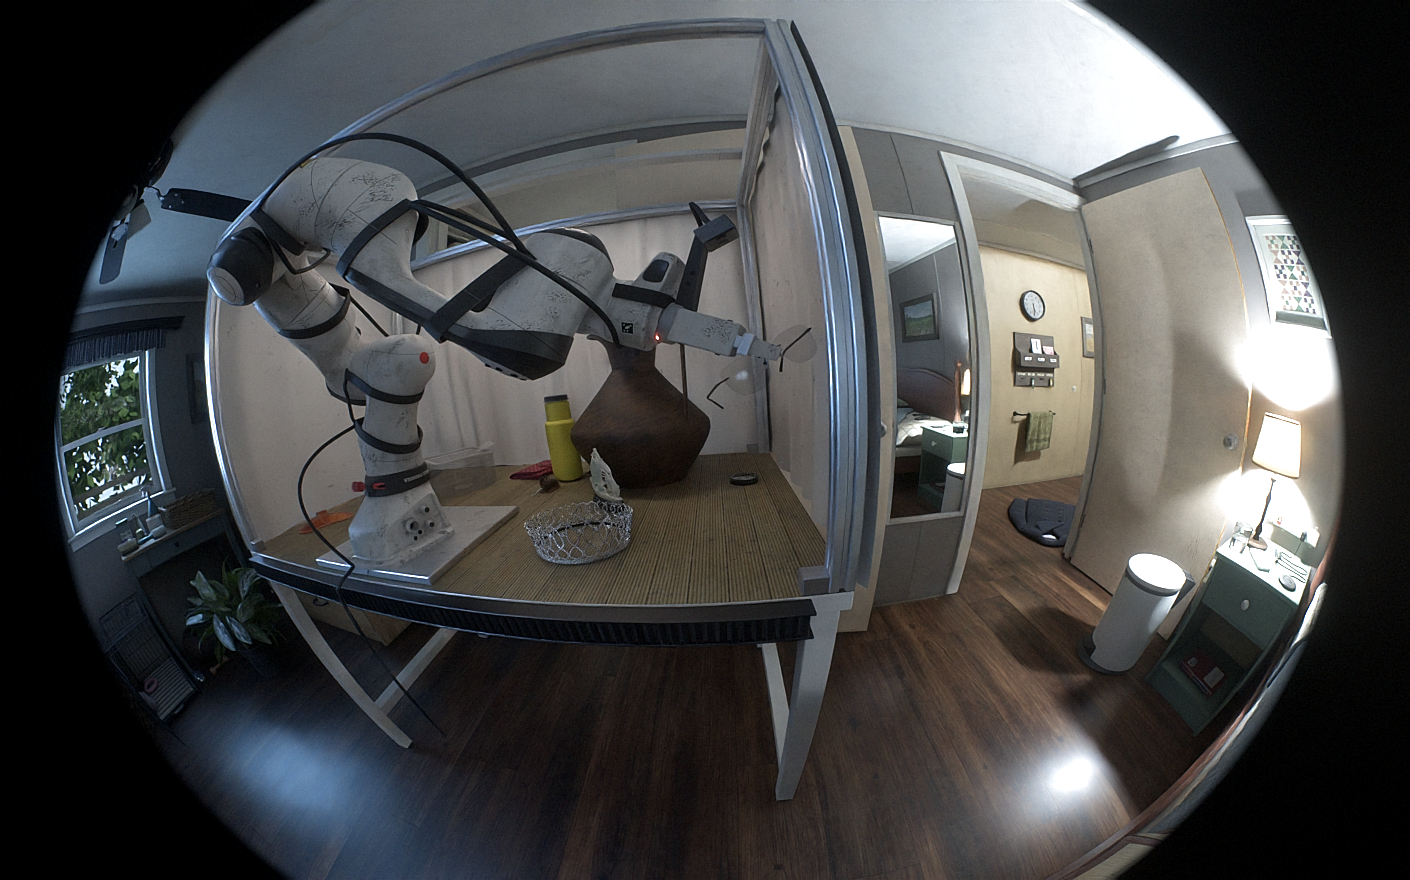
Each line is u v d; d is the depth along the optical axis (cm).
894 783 58.2
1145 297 72.9
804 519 60.3
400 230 23.7
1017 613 114.1
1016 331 222.1
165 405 64.3
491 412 111.3
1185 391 63.2
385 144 64.5
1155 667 46.3
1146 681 47.3
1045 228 150.8
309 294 30.3
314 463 70.4
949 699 83.4
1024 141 71.2
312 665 87.6
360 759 52.7
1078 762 37.0
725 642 37.6
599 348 104.7
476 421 110.4
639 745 83.0
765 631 37.4
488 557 51.8
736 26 20.7
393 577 42.6
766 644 103.0
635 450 74.2
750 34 22.3
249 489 47.6
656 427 74.3
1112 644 64.9
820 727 85.0
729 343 39.2
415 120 59.1
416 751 65.4
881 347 99.9
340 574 42.3
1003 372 231.6
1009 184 93.8
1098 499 118.4
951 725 72.8
